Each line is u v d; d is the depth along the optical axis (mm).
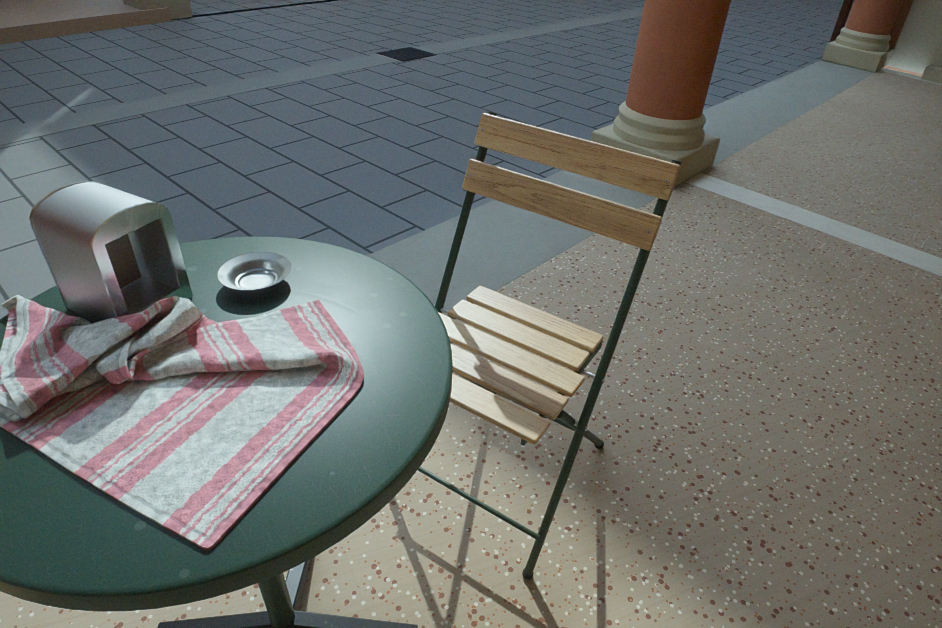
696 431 1648
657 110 2886
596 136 3107
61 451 584
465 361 1146
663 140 2923
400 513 1390
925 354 1981
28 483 557
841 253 2522
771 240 2581
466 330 1223
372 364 721
